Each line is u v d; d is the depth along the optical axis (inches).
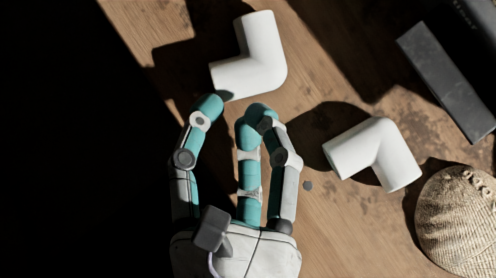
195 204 23.51
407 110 27.23
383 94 27.14
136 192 61.89
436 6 25.53
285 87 26.93
